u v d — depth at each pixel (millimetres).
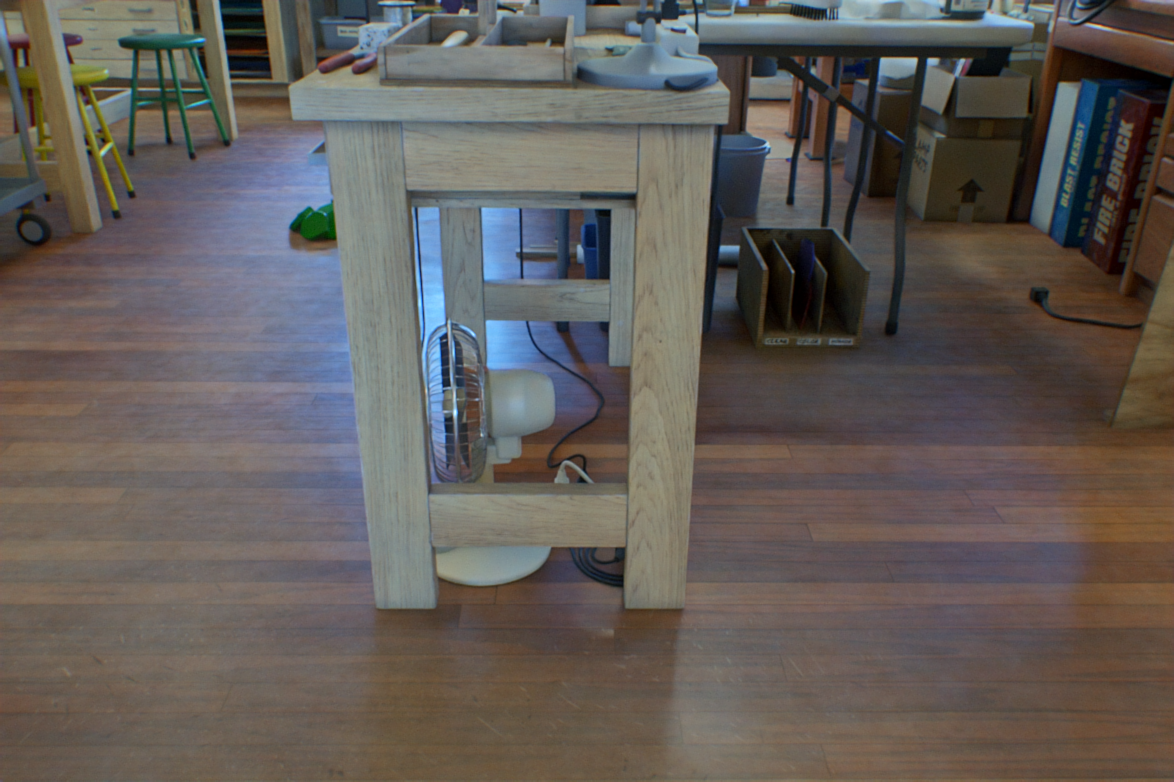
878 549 1662
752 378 2271
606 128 1196
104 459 1900
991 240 3273
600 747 1259
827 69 4153
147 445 1951
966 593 1556
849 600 1536
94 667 1379
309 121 4970
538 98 1150
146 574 1574
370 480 1404
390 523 1435
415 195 1265
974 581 1585
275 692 1340
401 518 1432
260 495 1790
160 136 4598
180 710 1308
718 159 1302
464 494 1419
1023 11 3801
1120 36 2813
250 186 3788
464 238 2178
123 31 5398
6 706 1310
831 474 1883
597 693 1346
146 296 2700
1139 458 1955
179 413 2077
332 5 5925
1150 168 2823
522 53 1142
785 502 1791
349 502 1773
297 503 1768
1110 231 2948
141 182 3822
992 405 2160
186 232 3239
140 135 4612
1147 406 2039
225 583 1555
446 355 1505
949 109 3315
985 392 2219
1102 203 3007
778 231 2657
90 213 3195
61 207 3490
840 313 2569
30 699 1322
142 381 2215
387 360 1323
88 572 1576
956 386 2246
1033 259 3095
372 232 1247
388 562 1465
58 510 1737
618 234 2180
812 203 3667
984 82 3263
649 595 1499
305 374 2259
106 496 1780
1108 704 1339
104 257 2997
